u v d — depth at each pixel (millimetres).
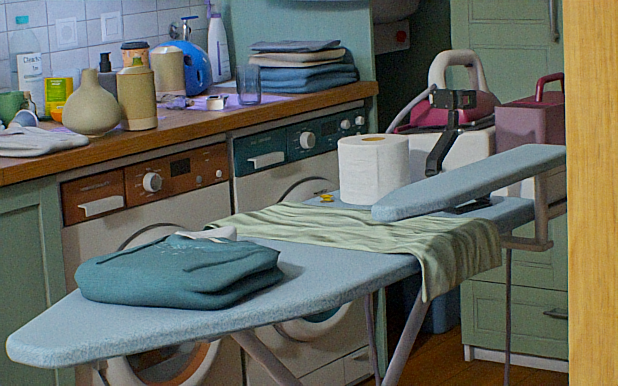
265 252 1838
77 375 3155
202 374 3443
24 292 2983
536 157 2116
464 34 4043
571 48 943
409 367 4258
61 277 3059
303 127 3777
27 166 2927
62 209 3090
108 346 1634
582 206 961
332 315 3893
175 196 3385
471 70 2527
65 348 1610
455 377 4139
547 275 4029
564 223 3963
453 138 2167
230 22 4269
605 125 938
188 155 3406
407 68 4682
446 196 1881
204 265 1759
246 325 1726
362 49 3993
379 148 2283
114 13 3984
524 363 4193
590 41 933
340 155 2326
